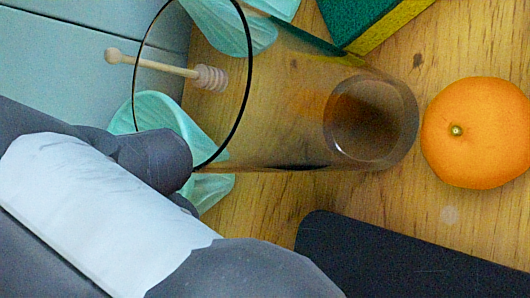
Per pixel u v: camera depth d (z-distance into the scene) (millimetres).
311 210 404
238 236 453
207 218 481
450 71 340
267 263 79
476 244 320
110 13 453
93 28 447
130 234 84
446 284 311
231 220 461
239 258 80
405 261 330
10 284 85
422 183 346
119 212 86
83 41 440
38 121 106
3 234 86
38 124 105
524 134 273
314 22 417
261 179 441
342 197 387
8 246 85
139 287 79
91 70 448
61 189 88
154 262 81
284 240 419
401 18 354
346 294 356
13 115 99
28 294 83
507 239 308
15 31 403
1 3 396
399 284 331
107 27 453
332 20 366
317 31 415
